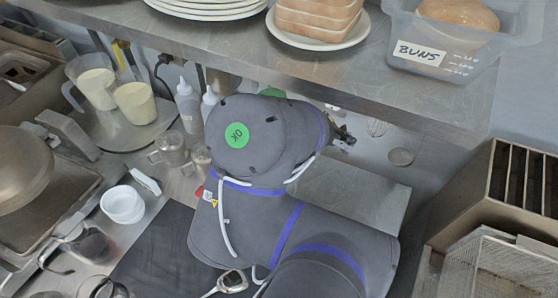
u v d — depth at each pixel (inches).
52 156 27.22
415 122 17.66
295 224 15.01
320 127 17.56
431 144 31.81
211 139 14.92
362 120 33.25
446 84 18.48
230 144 14.47
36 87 36.17
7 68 39.49
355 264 13.26
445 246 28.03
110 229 30.32
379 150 35.75
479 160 24.85
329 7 17.78
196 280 27.66
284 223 15.05
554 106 23.84
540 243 21.37
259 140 13.81
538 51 21.44
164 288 27.27
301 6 18.38
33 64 38.86
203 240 16.04
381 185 33.25
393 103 17.58
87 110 39.12
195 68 38.11
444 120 16.89
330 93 18.64
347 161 39.83
